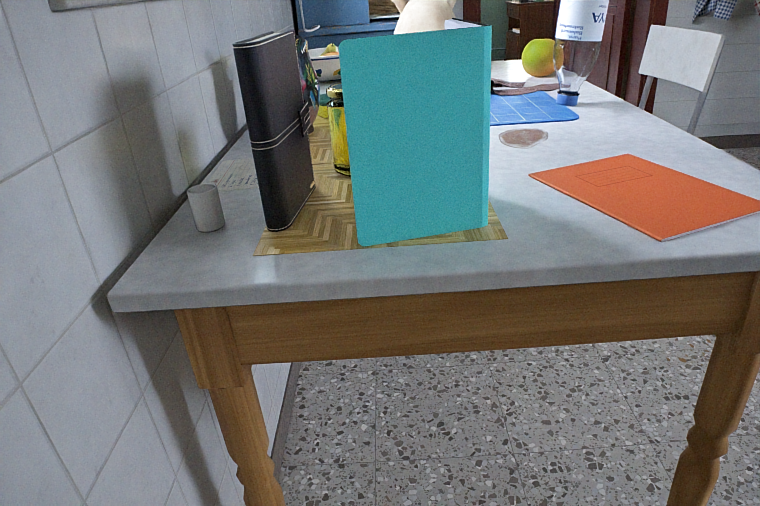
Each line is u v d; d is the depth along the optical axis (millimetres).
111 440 541
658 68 1771
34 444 424
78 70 524
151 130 686
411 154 526
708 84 1537
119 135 602
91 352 518
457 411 1359
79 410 490
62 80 496
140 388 612
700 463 718
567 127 915
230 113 1044
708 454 700
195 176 835
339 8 1827
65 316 480
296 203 644
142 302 518
